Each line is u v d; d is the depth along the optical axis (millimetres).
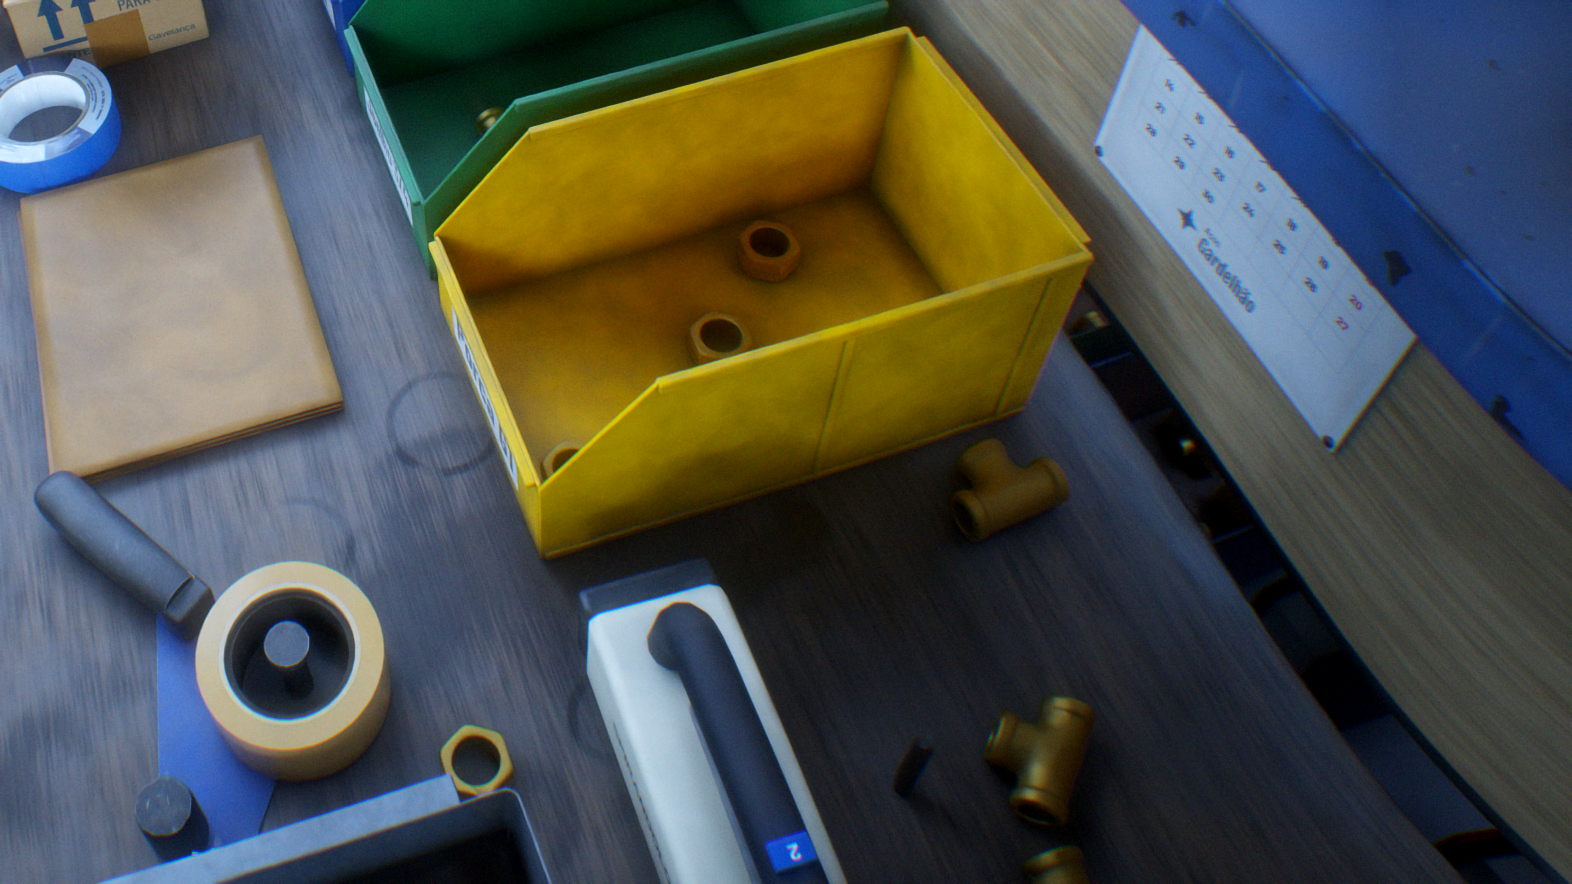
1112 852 726
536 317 1012
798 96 964
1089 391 925
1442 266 325
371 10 1124
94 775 830
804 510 893
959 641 823
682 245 1041
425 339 1014
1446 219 326
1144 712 776
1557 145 337
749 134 979
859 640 832
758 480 891
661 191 999
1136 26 783
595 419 950
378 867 754
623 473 841
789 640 838
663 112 941
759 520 892
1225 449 786
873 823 759
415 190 1001
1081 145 863
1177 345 813
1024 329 845
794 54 976
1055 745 744
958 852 741
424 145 1138
